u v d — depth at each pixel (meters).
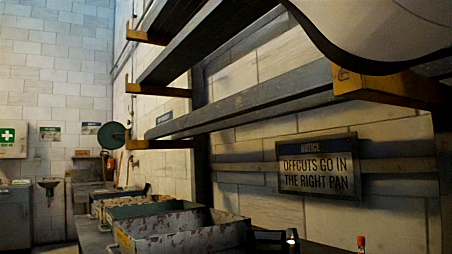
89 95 4.204
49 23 3.993
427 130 0.610
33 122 3.736
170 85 2.107
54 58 3.989
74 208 3.883
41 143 3.761
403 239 0.646
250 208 1.203
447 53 0.320
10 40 3.672
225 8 0.742
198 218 1.000
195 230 0.711
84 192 3.601
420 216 0.615
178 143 1.477
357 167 0.741
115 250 0.775
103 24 4.452
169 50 1.033
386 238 0.686
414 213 0.628
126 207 1.154
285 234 0.658
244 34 1.226
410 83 0.374
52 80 3.938
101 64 4.360
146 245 0.636
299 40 0.976
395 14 0.106
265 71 1.136
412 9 0.097
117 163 3.929
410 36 0.115
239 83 1.298
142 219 0.887
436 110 0.485
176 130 1.058
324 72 0.469
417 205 0.623
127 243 0.676
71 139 3.988
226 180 1.379
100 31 4.412
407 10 0.100
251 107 0.647
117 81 4.102
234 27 0.855
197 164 1.510
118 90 4.007
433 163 0.574
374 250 0.713
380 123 0.716
